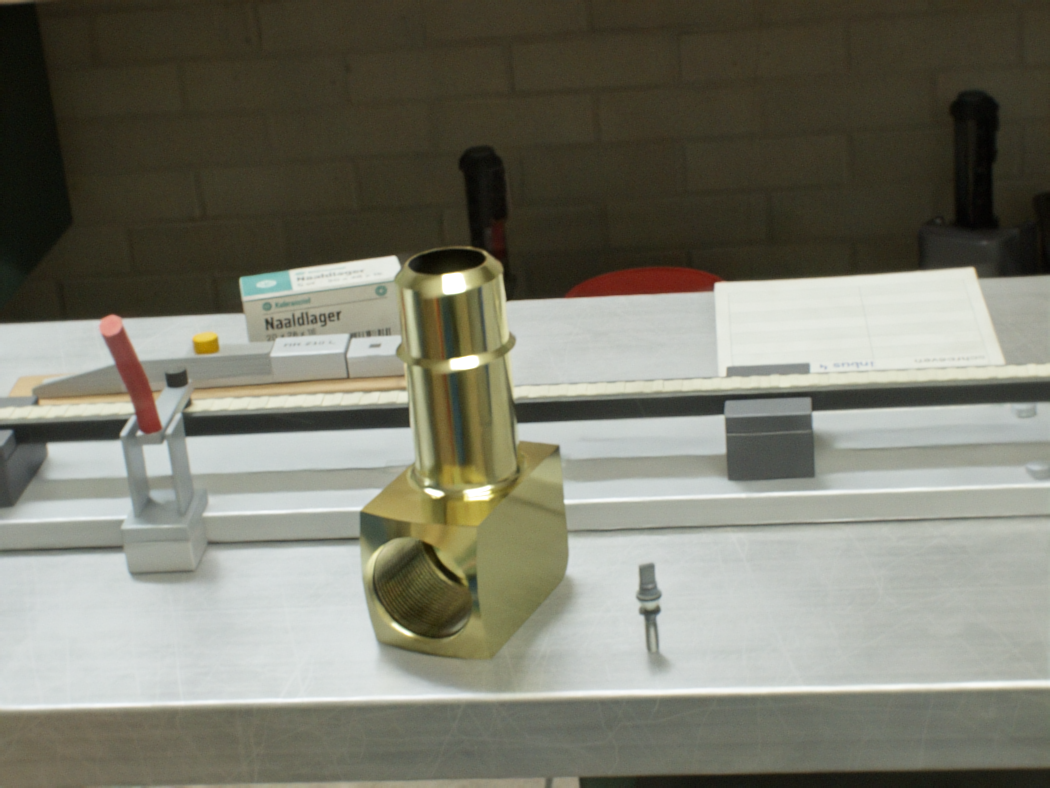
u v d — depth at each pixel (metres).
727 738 0.931
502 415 0.962
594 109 3.051
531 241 3.133
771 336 1.261
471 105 3.065
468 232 3.137
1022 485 1.033
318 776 0.957
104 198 3.168
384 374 1.204
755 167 3.061
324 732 0.948
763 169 3.061
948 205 3.057
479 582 0.944
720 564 1.022
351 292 1.283
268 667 0.972
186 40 3.067
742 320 1.286
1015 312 1.264
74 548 1.094
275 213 3.153
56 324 1.377
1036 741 0.918
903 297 1.297
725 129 3.045
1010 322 1.251
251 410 1.096
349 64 3.059
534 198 3.108
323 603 1.021
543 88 3.046
